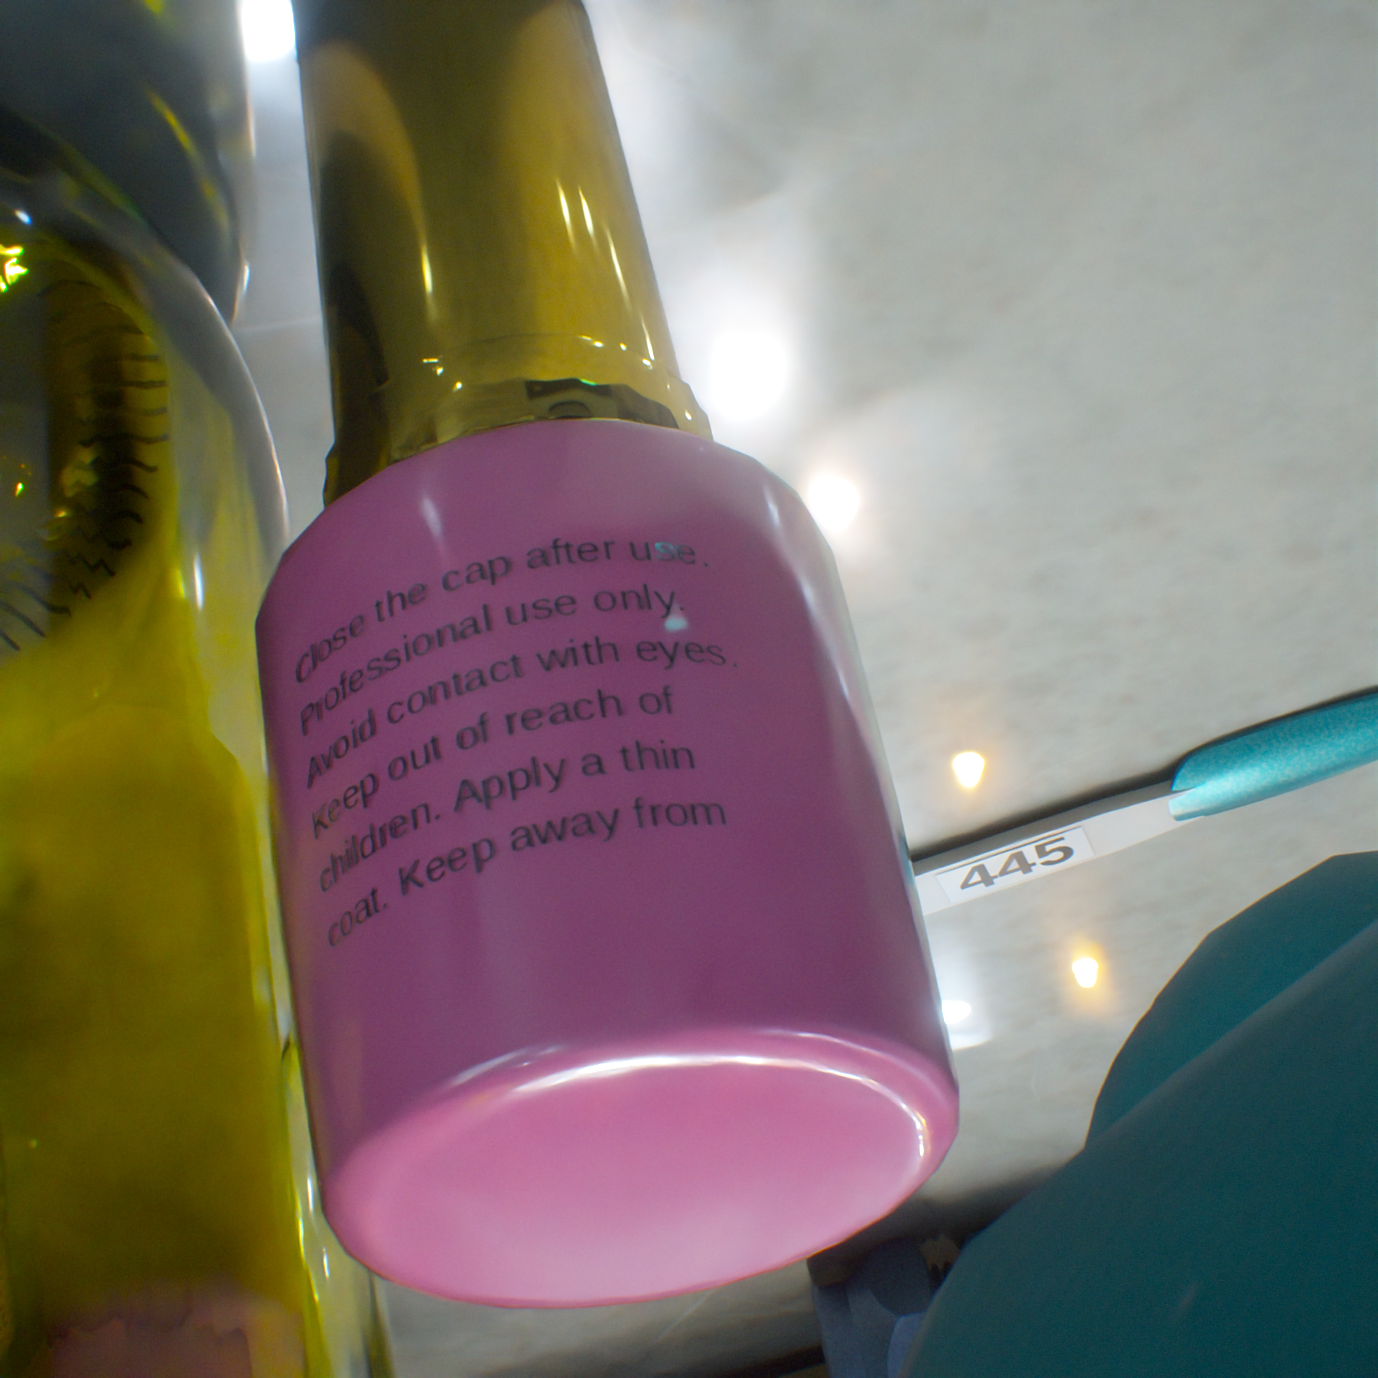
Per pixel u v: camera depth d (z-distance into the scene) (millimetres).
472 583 122
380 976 115
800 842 117
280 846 126
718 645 121
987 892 262
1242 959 80
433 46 151
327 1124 117
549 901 112
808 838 117
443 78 150
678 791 116
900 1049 114
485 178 145
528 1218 122
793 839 116
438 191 144
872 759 125
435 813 116
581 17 160
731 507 128
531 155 146
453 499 125
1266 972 79
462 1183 118
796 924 114
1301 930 79
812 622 127
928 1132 120
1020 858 257
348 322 144
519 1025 110
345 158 150
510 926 112
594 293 141
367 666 122
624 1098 113
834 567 136
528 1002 110
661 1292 131
